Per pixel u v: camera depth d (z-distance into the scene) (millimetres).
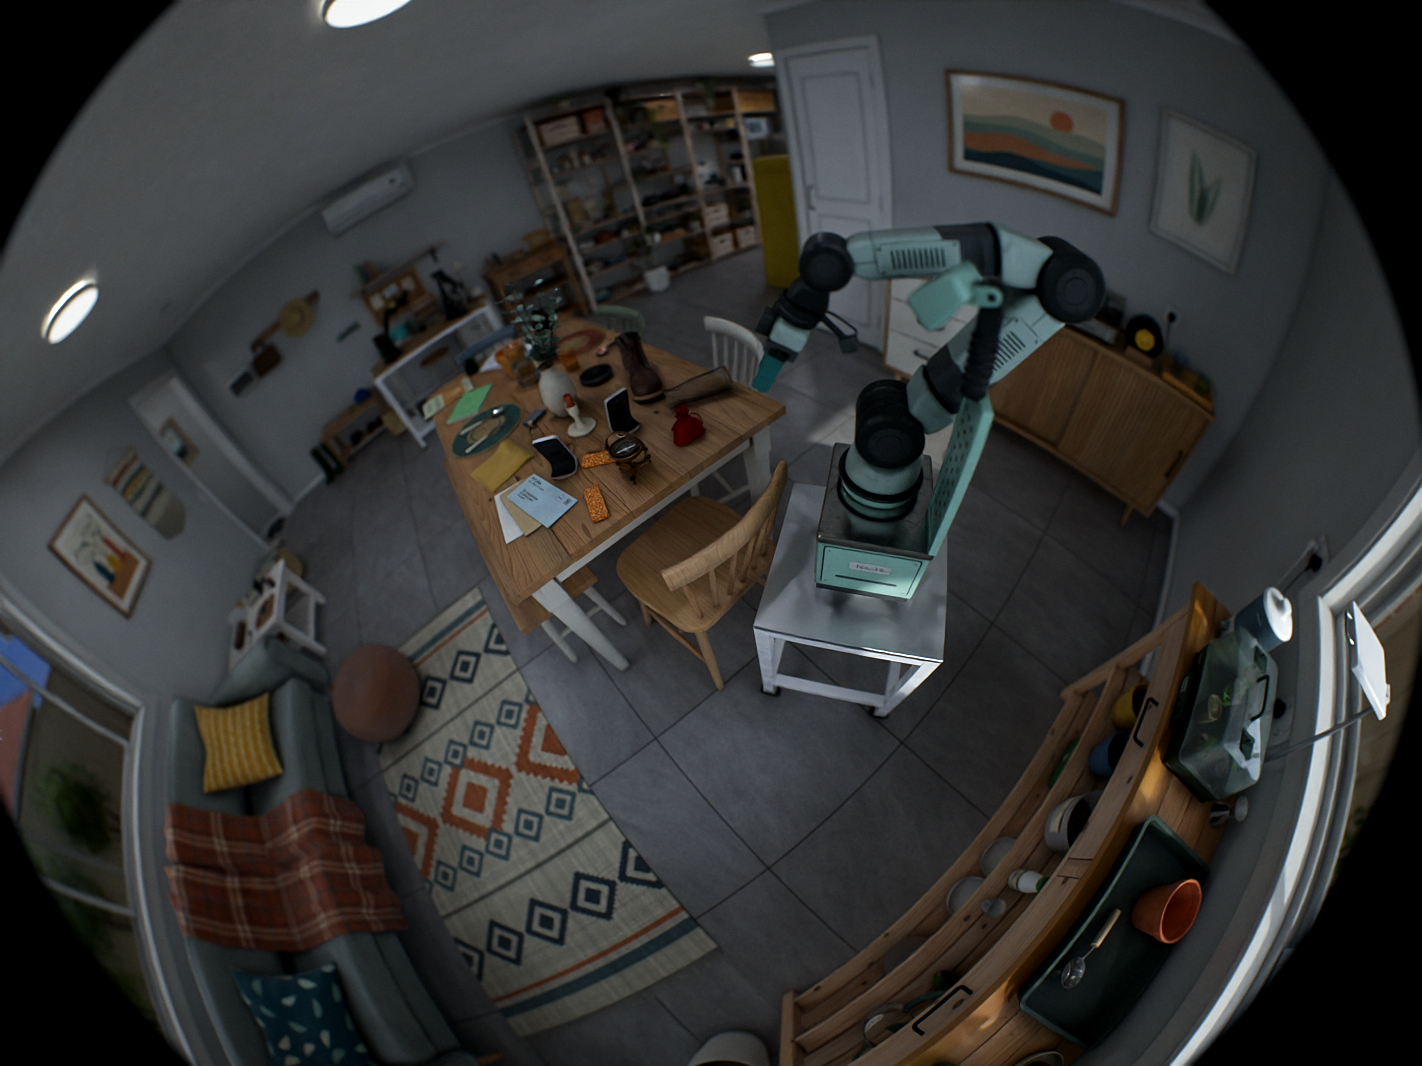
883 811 1011
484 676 1598
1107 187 713
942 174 1332
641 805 1183
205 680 1161
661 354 1469
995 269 345
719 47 1808
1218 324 602
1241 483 630
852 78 1200
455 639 1749
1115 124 461
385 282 2808
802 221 2237
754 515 844
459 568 2043
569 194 3375
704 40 1605
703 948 827
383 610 1972
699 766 1240
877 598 835
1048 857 535
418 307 3004
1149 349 851
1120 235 817
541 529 1016
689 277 4181
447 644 1739
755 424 1099
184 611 1212
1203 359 755
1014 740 1011
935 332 1695
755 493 1408
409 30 492
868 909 815
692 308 3523
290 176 1077
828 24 967
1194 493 1062
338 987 390
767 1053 520
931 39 740
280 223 1667
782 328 513
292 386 2689
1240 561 537
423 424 2991
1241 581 502
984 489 1668
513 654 1650
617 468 1099
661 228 3968
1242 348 532
